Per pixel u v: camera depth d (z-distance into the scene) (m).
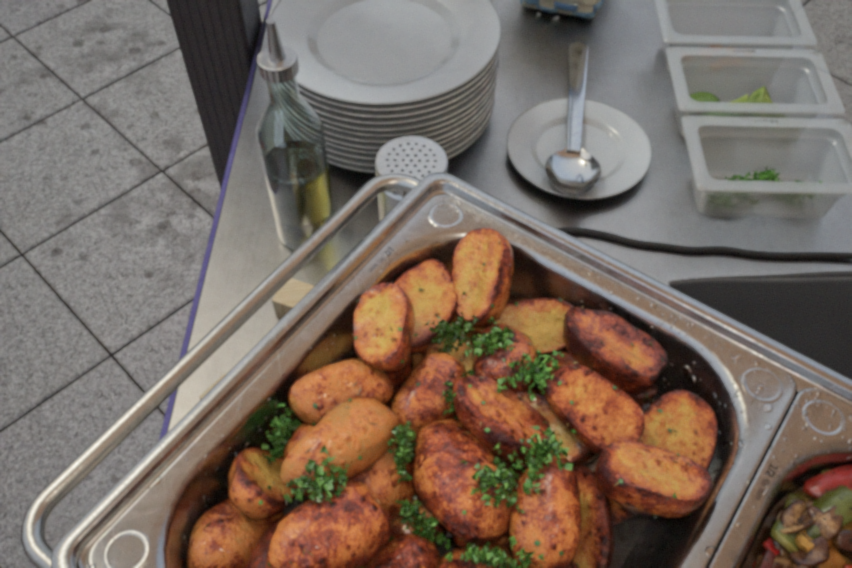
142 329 1.838
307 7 0.903
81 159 2.161
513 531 0.424
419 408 0.479
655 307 0.517
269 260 0.829
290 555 0.403
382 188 0.608
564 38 1.045
